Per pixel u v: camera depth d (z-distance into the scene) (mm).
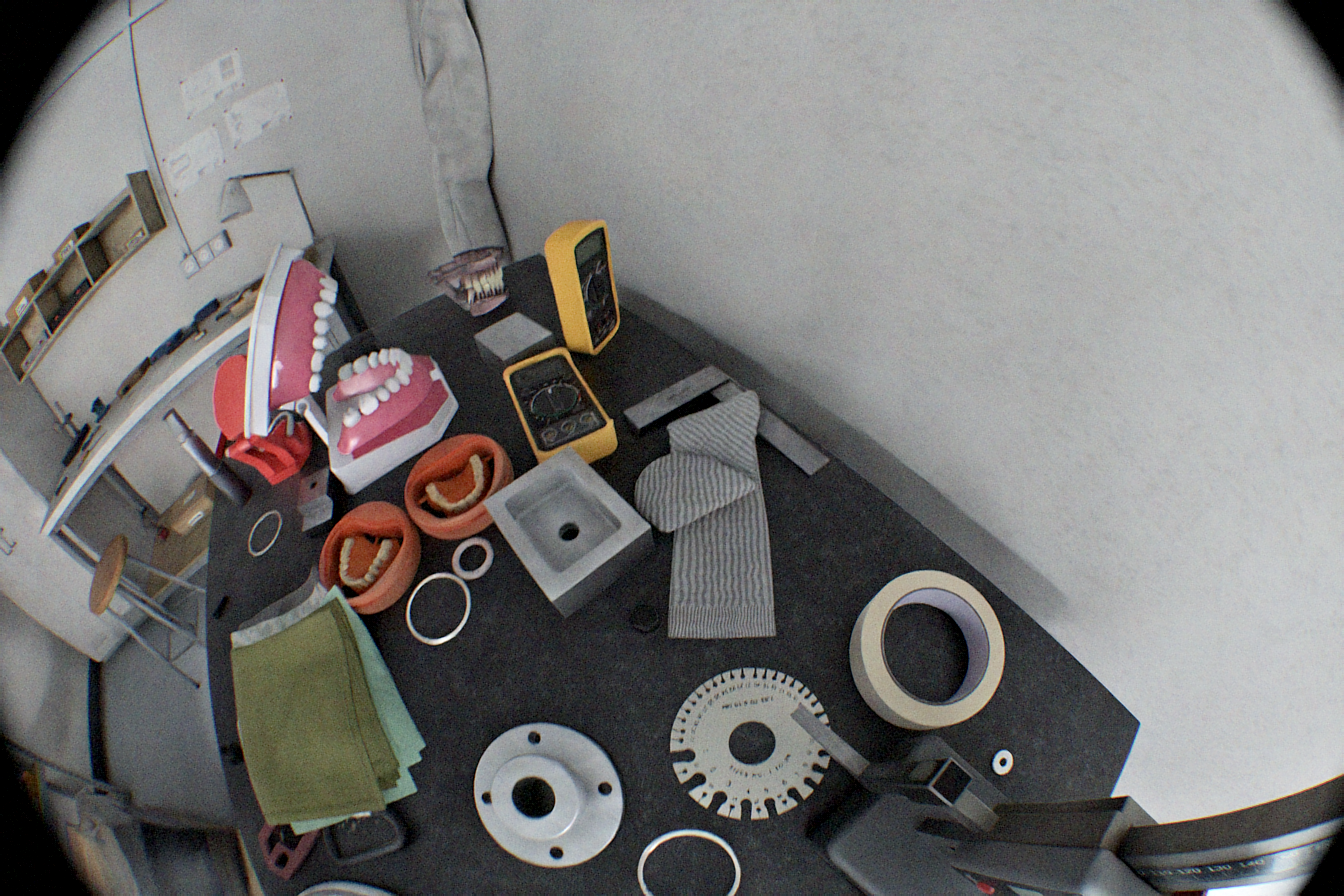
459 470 343
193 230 738
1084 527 250
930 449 363
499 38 514
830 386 432
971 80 160
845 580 276
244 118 643
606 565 259
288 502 319
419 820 160
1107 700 183
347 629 225
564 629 257
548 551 286
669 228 499
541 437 332
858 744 202
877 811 147
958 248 245
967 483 343
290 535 293
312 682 195
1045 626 317
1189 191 89
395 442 340
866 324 353
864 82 216
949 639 240
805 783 190
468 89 665
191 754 537
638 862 158
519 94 584
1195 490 154
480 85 666
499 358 397
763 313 455
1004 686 212
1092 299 181
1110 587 240
